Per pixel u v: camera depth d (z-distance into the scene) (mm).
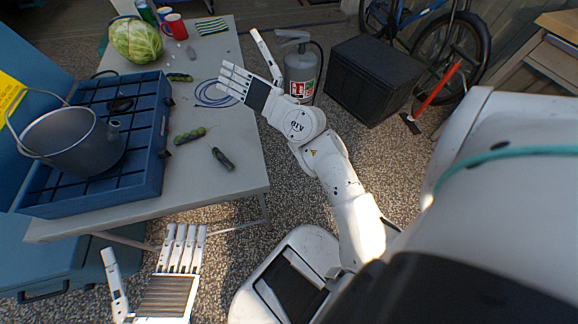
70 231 527
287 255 794
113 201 529
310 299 473
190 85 838
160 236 1171
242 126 718
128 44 788
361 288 97
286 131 421
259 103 476
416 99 1809
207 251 1129
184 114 748
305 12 2738
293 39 1050
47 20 2580
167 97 725
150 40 832
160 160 603
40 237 516
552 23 830
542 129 92
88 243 811
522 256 61
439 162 173
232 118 738
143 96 724
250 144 675
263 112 482
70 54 2172
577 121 94
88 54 2174
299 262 770
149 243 1151
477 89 170
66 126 519
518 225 68
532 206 70
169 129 690
